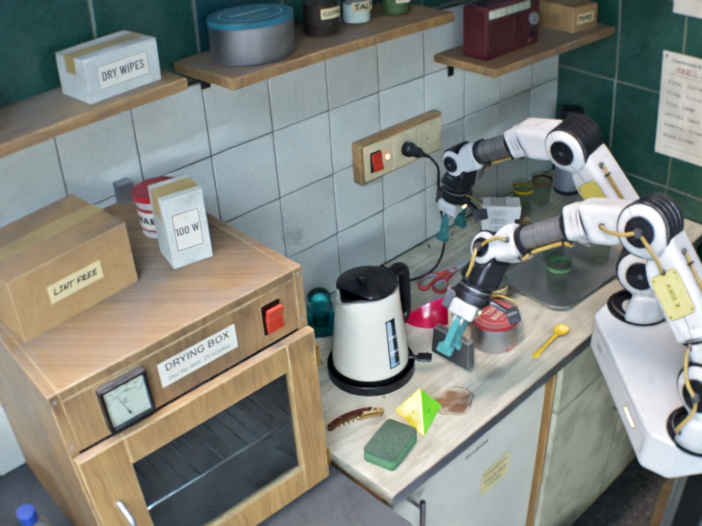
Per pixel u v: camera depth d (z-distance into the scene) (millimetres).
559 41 1892
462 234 2076
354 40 1377
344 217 1804
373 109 1744
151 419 1028
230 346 1104
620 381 1336
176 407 1049
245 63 1274
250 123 1514
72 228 1073
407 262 1969
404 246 2002
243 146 1523
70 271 1032
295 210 1686
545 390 1741
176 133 1401
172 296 1093
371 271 1528
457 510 1621
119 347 994
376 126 1770
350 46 1373
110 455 989
